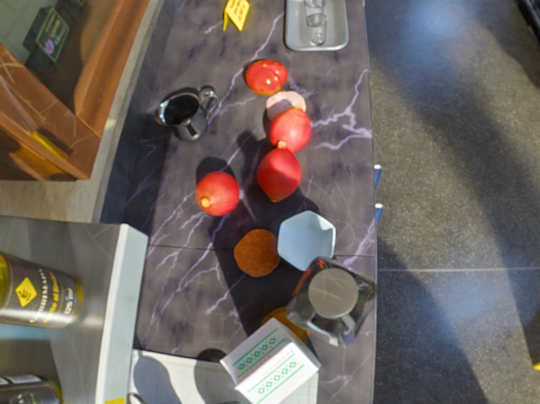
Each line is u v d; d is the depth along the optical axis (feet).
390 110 5.506
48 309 0.690
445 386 3.930
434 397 3.901
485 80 5.482
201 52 2.560
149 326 1.865
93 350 0.764
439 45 5.871
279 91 2.322
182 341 1.812
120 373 0.805
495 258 4.430
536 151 4.890
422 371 4.055
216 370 1.722
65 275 0.796
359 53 2.356
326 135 2.152
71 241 0.881
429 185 4.963
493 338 4.045
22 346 0.786
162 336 1.835
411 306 4.391
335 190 2.014
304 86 2.310
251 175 2.122
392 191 5.012
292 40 2.416
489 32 5.858
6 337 0.801
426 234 4.712
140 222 2.110
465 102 5.378
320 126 2.181
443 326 4.225
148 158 2.273
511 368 3.849
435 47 5.865
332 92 2.263
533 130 5.024
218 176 1.897
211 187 1.856
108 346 0.767
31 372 0.757
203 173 2.173
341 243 1.898
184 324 1.846
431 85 5.580
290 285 1.852
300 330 1.756
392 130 5.371
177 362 1.760
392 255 4.679
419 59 5.807
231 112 2.312
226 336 1.795
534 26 5.797
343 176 2.039
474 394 3.819
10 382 0.611
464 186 4.877
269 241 1.915
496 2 6.130
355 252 1.869
